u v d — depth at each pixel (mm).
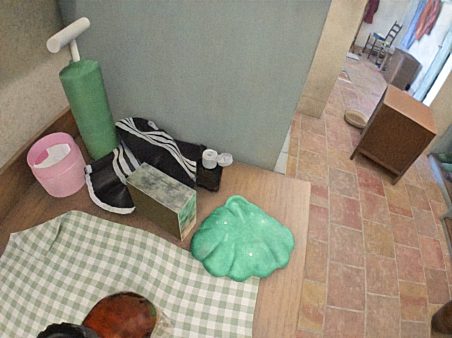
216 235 315
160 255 305
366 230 1367
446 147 1855
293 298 283
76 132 435
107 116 340
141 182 288
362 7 1389
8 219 296
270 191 405
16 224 295
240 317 260
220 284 288
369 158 1868
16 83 288
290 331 253
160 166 389
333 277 1143
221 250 301
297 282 299
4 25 226
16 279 238
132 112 435
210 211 365
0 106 271
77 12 303
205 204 373
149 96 395
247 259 297
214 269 286
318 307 1028
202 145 441
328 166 1738
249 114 367
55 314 224
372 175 1727
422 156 2019
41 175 300
